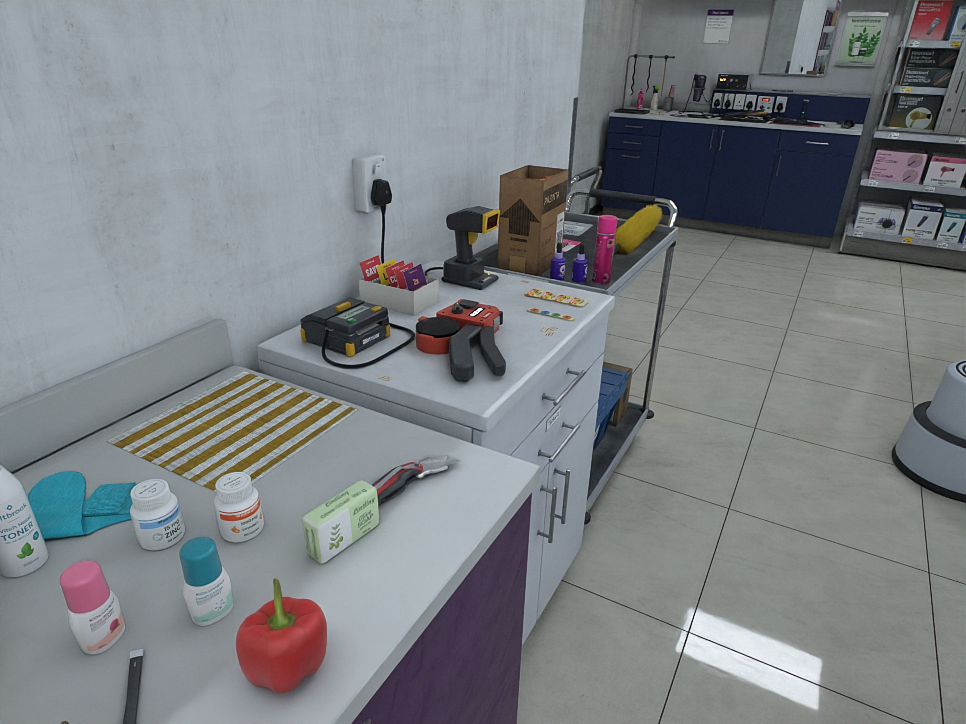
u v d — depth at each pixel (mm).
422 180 1669
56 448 959
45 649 654
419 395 1093
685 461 2476
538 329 1350
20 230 868
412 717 778
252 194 1196
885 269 4663
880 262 4812
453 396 1091
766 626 1784
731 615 1815
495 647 1004
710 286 4257
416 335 1246
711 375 3120
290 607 636
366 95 1405
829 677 1644
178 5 986
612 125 5479
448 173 1771
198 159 1080
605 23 5106
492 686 1039
